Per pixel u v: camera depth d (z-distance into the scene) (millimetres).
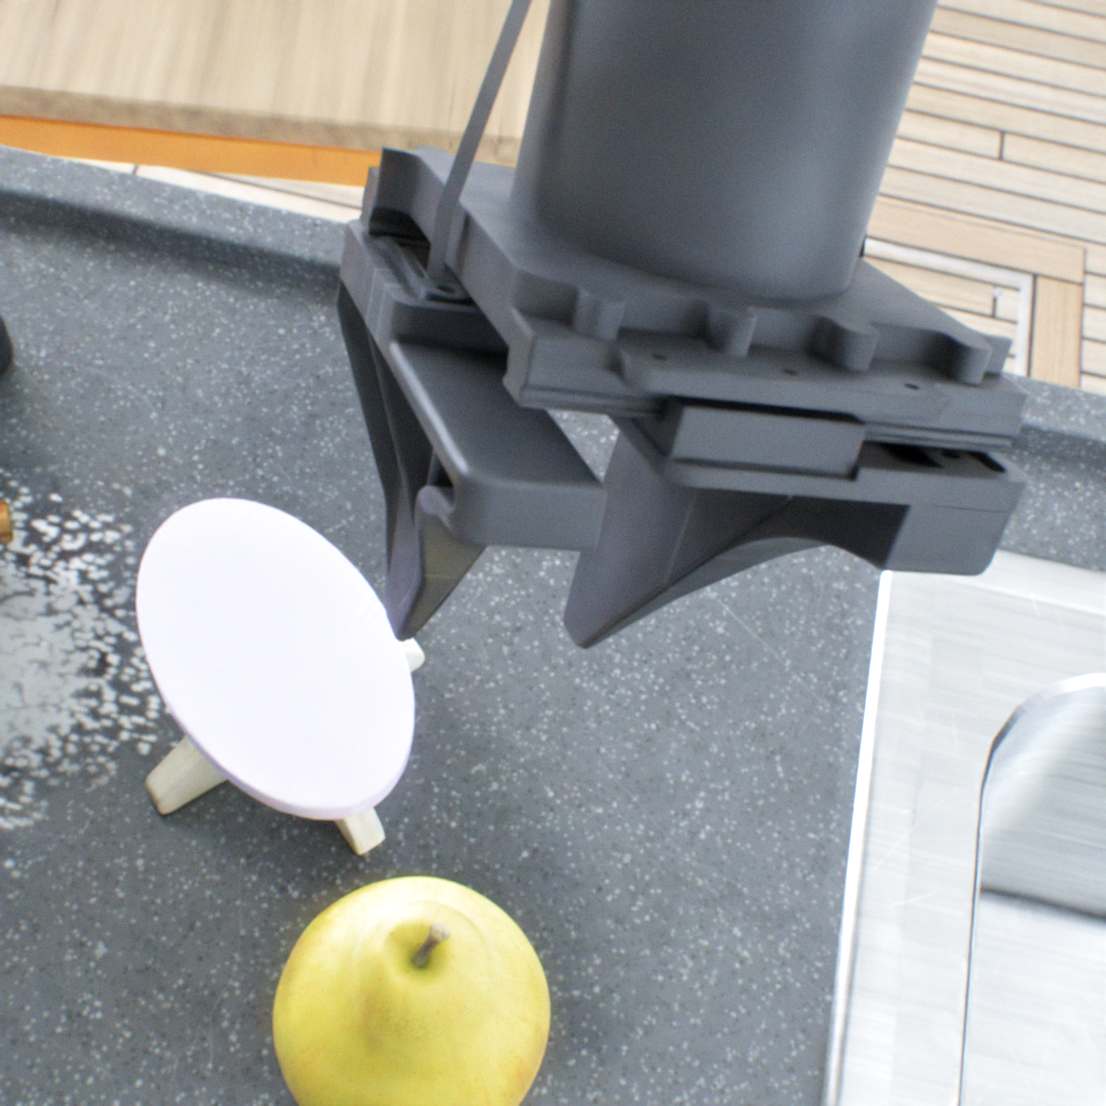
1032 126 1876
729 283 217
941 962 426
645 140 210
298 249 510
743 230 213
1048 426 504
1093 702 486
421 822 434
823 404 205
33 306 508
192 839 426
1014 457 513
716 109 206
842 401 206
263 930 416
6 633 450
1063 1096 600
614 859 434
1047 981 622
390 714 390
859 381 209
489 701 454
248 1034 403
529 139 228
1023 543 497
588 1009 413
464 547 259
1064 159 1854
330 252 511
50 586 459
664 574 287
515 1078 350
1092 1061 608
